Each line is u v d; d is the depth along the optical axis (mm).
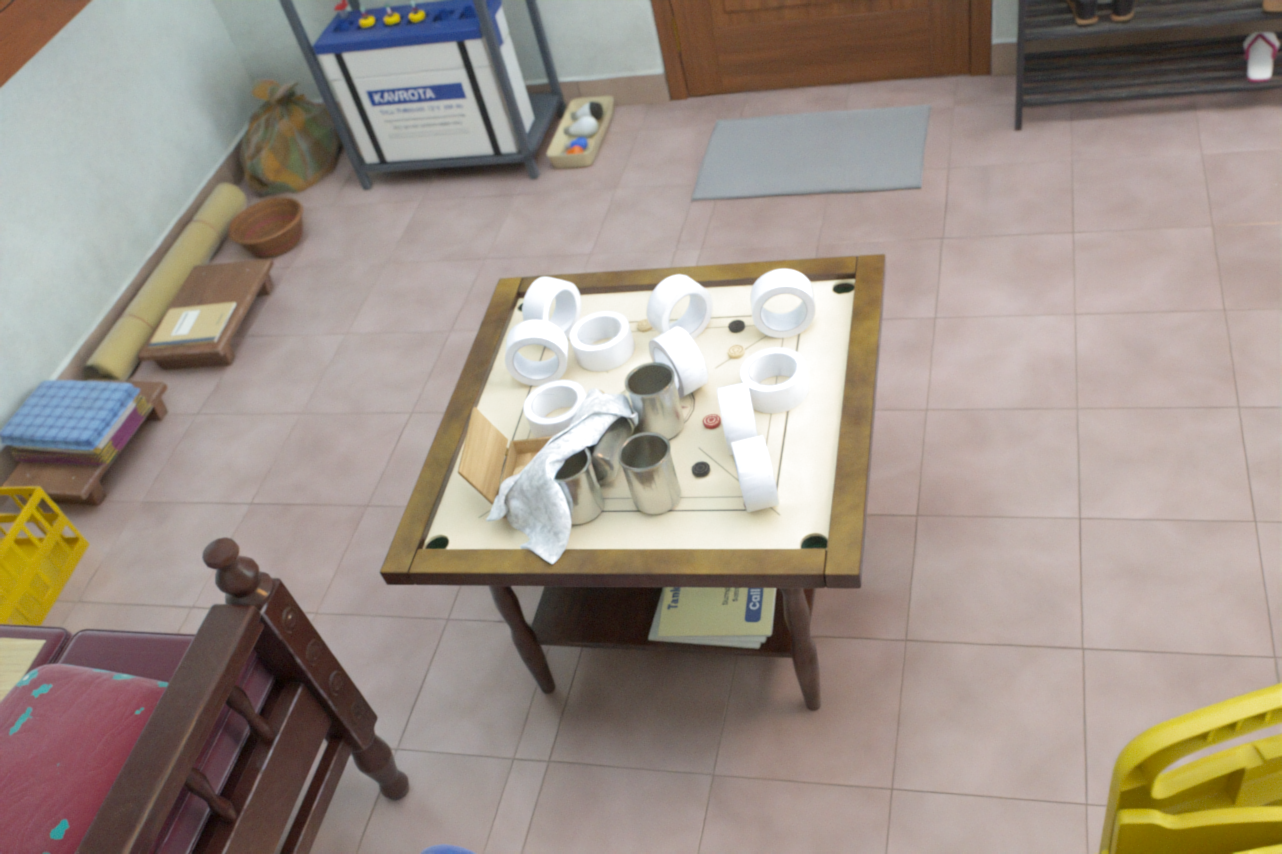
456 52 3186
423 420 2822
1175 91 2983
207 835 1679
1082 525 2235
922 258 2855
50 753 1593
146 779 1491
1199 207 2777
